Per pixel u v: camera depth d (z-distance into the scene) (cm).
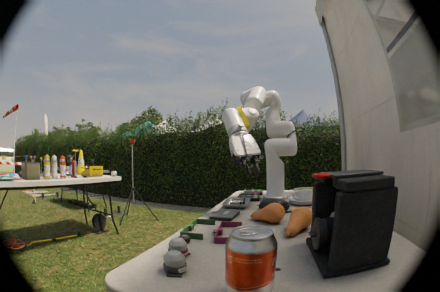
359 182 26.4
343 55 111.7
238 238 22.8
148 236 232.8
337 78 132.2
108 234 220.8
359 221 25.7
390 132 64.4
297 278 28.1
